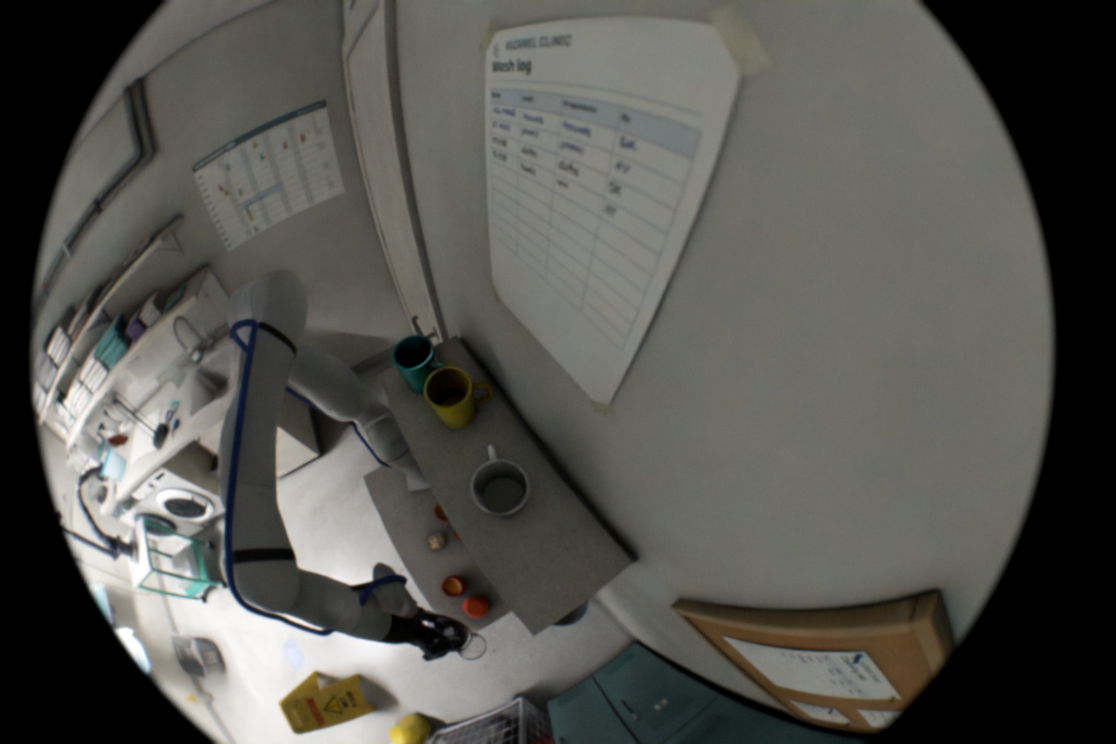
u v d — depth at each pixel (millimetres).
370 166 926
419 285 914
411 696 707
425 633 260
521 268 285
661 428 217
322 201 1146
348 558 1222
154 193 356
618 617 1068
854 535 82
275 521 167
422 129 340
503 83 167
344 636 878
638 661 793
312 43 526
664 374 190
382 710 577
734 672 269
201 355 970
